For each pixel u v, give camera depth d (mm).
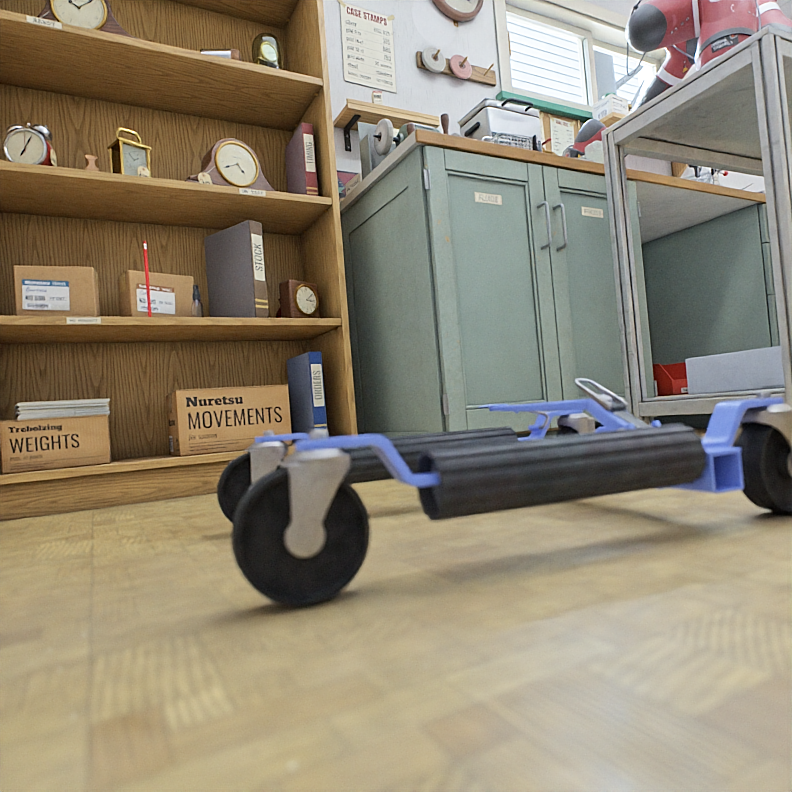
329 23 2020
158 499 1402
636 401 1575
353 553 528
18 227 1533
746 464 701
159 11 1737
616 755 261
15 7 1561
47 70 1493
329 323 1623
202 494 1451
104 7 1466
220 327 1517
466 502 543
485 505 551
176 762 283
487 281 1544
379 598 512
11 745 312
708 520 711
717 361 1513
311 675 368
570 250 1695
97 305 1409
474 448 570
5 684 393
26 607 574
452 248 1489
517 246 1601
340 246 1650
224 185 1595
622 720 288
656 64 2991
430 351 1484
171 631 471
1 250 1512
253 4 1796
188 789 261
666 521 725
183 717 327
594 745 269
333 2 2033
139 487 1384
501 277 1568
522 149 1609
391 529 816
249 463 879
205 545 810
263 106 1744
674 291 2500
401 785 252
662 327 2563
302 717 317
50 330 1370
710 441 678
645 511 797
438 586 533
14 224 1529
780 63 1216
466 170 1521
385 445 532
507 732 286
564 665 353
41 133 1394
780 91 1214
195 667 395
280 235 1872
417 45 2189
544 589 500
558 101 2505
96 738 312
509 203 1597
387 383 1719
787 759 248
